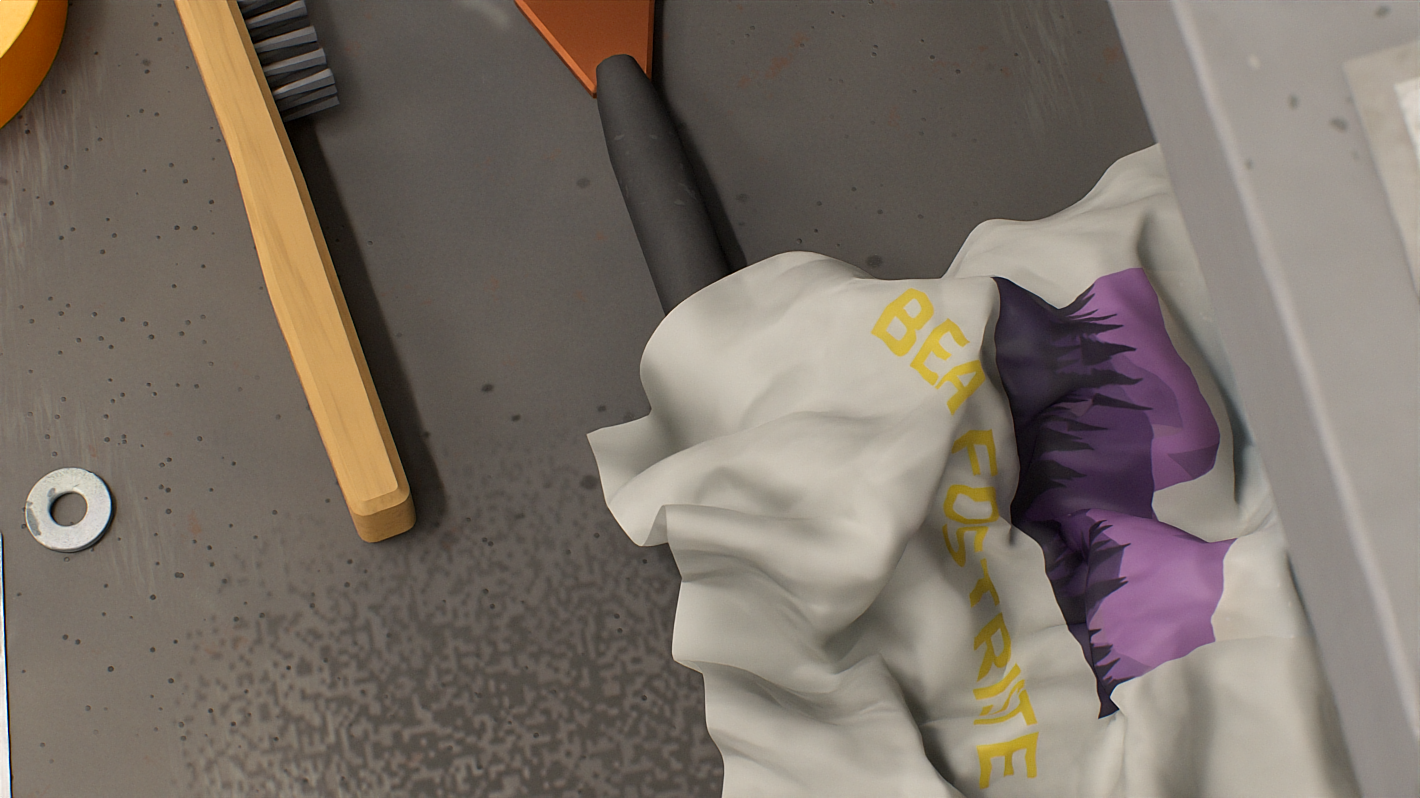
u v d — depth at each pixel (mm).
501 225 811
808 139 824
